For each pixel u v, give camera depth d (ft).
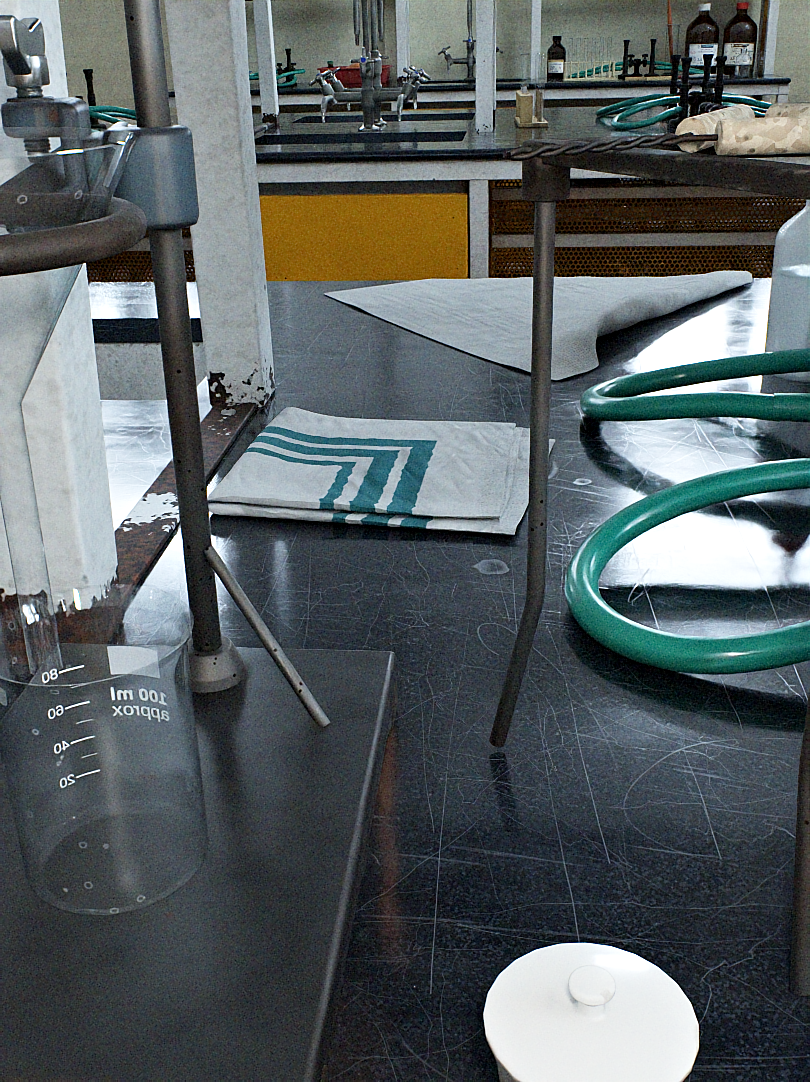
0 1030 0.898
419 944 1.080
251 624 1.294
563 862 1.180
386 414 2.545
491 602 1.711
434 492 2.078
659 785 1.294
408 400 2.635
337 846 1.089
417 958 1.064
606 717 1.422
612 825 1.232
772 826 1.224
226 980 0.939
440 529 1.938
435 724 1.418
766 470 1.832
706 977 1.034
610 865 1.174
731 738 1.374
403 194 8.019
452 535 1.937
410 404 2.607
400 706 1.457
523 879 1.158
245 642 1.619
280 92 15.730
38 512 1.503
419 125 9.622
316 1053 0.875
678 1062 0.794
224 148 2.361
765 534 1.909
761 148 0.909
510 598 1.721
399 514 1.990
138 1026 0.898
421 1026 0.992
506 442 2.313
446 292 3.652
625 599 1.709
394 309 3.457
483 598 1.723
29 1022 0.904
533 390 1.166
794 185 0.829
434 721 1.424
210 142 2.358
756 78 15.143
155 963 0.958
